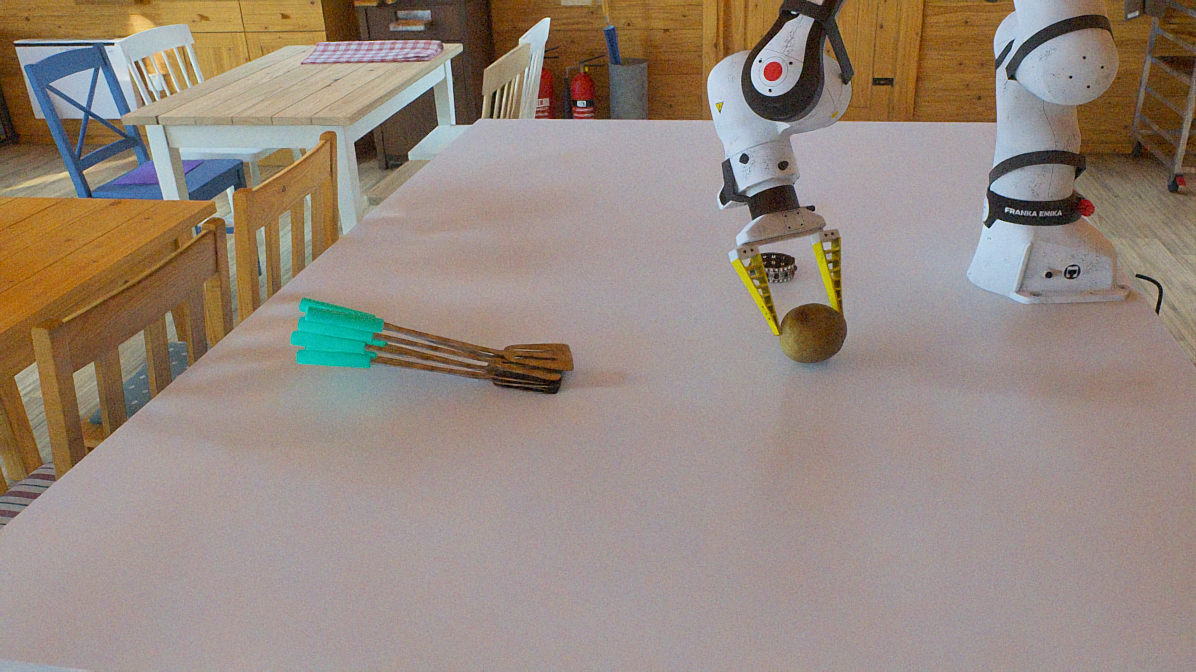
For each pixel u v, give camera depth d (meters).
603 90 5.223
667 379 1.284
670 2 4.974
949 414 1.180
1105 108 4.846
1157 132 4.781
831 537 0.982
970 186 1.930
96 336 1.302
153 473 1.132
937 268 1.575
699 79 5.115
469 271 1.639
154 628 0.902
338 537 1.013
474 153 2.275
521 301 1.522
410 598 0.925
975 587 0.909
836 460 1.102
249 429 1.211
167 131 3.177
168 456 1.163
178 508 1.069
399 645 0.871
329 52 3.892
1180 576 0.912
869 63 4.980
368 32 4.856
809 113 1.226
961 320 1.405
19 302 1.808
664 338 1.390
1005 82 1.424
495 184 2.058
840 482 1.065
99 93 5.618
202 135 3.163
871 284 1.529
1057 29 1.273
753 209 1.313
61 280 1.897
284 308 1.533
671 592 0.919
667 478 1.084
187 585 0.954
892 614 0.882
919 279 1.539
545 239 1.759
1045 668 0.818
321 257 1.722
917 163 2.076
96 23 5.539
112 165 5.432
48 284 1.881
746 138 1.298
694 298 1.507
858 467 1.089
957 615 0.878
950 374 1.267
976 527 0.987
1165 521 0.984
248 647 0.876
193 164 3.674
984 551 0.954
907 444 1.126
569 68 5.073
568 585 0.933
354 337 1.267
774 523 1.006
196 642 0.884
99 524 1.048
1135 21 4.658
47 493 1.104
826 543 0.974
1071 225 1.435
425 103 4.963
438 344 1.273
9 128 5.875
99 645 0.885
